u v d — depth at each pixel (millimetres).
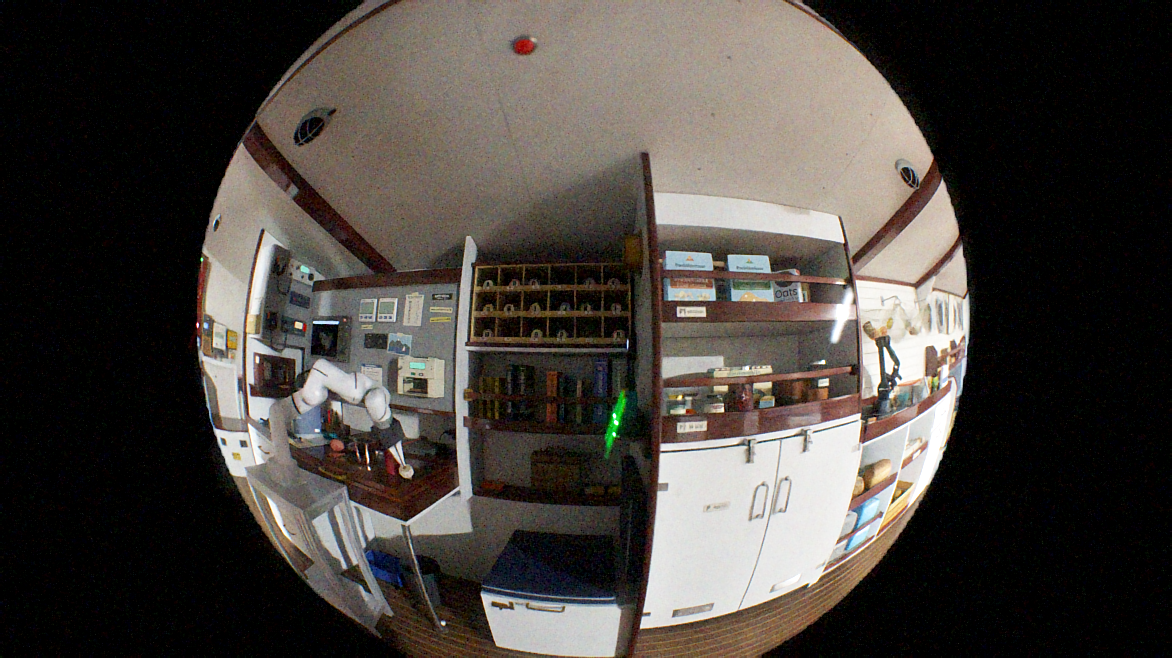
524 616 743
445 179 1075
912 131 377
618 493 1388
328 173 897
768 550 872
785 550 860
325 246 1430
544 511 1337
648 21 484
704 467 967
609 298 1581
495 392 1398
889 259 1339
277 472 553
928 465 760
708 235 1242
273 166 654
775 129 762
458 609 949
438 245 1533
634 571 788
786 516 896
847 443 922
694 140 886
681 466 974
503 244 1546
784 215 1119
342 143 771
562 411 1406
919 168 545
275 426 622
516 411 1436
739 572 864
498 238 1494
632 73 660
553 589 802
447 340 1398
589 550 1116
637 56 601
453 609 937
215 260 1139
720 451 973
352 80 524
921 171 549
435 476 1065
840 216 1102
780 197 1089
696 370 1575
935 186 495
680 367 1583
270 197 883
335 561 843
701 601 848
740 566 870
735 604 821
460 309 1397
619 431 892
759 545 883
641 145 935
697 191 1136
